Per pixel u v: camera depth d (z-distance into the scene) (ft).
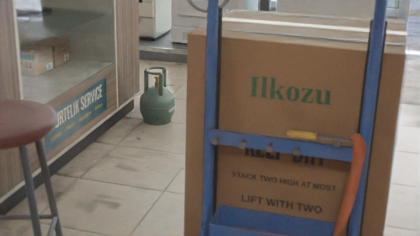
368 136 4.868
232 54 5.153
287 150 5.058
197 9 15.007
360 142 4.785
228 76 5.221
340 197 5.274
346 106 5.024
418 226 7.906
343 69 4.940
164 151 9.973
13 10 7.387
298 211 5.420
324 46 4.931
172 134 10.681
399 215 8.167
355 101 4.992
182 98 12.561
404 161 9.852
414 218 8.101
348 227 5.251
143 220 7.859
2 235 7.431
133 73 11.380
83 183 8.806
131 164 9.461
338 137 4.868
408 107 12.410
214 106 5.170
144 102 10.935
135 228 7.685
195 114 5.409
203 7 14.961
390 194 8.739
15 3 7.411
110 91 10.451
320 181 5.280
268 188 5.432
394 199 8.597
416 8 23.704
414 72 14.930
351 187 4.854
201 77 5.290
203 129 5.431
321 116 5.106
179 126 11.054
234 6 14.747
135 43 11.308
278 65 5.075
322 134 5.150
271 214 5.261
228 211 5.367
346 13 14.176
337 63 4.939
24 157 5.383
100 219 7.854
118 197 8.432
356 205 5.077
